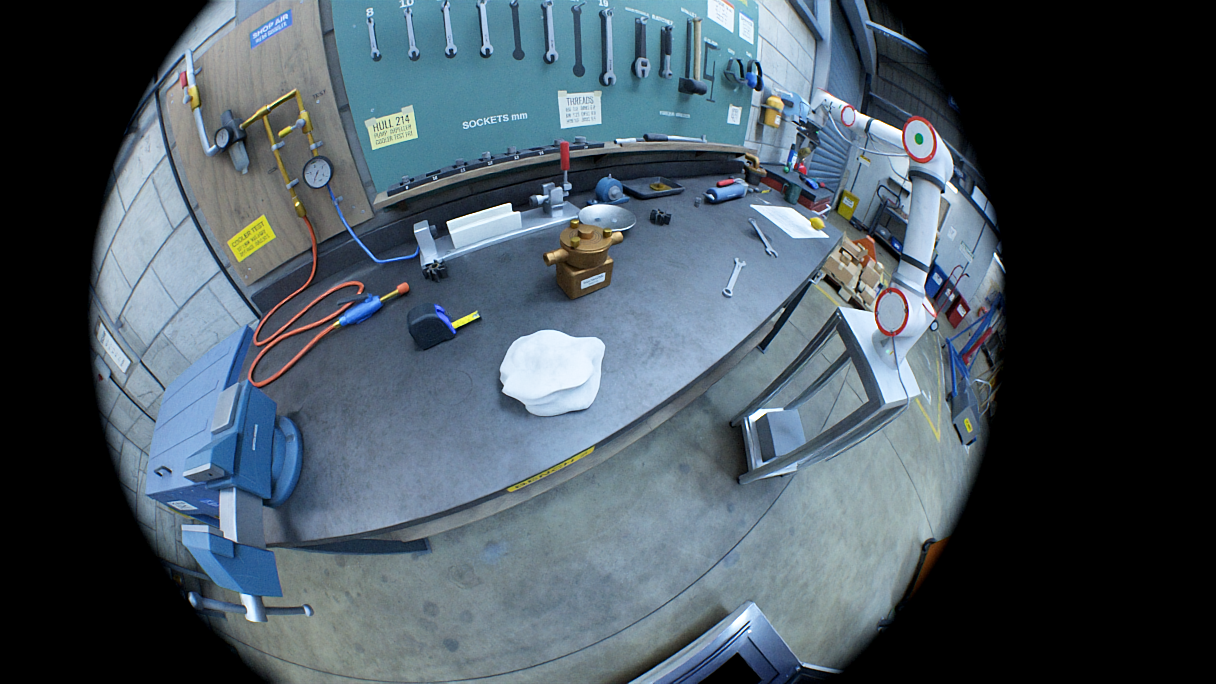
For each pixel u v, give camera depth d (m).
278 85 0.236
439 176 0.549
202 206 0.250
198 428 0.223
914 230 0.169
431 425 0.318
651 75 0.626
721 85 0.720
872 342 0.380
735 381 1.242
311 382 0.362
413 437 0.305
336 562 0.642
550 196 0.626
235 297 0.460
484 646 0.482
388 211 0.609
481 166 0.580
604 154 0.725
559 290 0.486
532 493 0.814
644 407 0.321
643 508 0.886
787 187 0.838
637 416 0.313
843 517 0.529
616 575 0.701
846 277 1.503
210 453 0.107
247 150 0.279
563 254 0.412
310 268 0.556
